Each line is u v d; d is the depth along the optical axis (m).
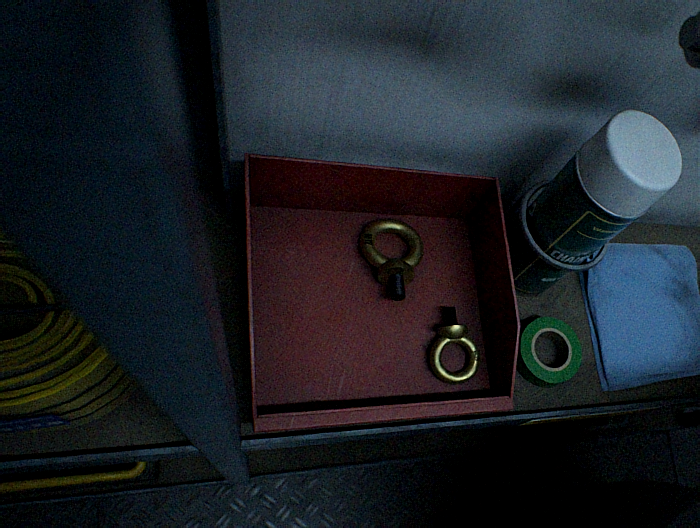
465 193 0.475
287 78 0.348
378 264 0.457
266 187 0.421
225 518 0.808
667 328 0.586
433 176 0.442
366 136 0.417
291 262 0.445
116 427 0.370
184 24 0.285
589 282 0.552
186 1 0.272
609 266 0.556
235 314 0.421
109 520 0.750
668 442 1.179
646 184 0.359
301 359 0.428
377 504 0.901
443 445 0.880
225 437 0.319
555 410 0.512
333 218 0.469
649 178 0.360
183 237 0.097
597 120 0.440
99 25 0.051
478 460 0.991
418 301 0.481
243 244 0.437
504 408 0.446
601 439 1.106
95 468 0.684
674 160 0.375
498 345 0.467
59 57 0.053
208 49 0.304
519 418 0.477
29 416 0.307
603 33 0.350
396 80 0.365
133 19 0.054
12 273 0.296
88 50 0.053
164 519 0.777
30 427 0.324
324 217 0.466
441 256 0.501
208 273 0.146
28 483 0.552
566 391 0.522
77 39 0.052
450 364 0.477
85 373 0.297
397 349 0.462
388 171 0.425
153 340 0.139
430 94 0.383
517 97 0.399
